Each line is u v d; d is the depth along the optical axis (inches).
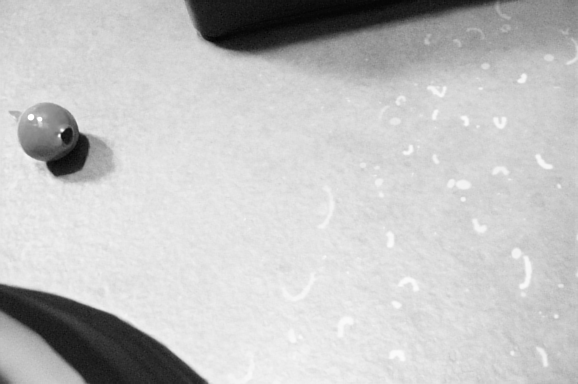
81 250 6.95
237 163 7.33
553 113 7.23
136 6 8.88
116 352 2.01
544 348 5.90
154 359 2.14
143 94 8.02
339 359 6.05
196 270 6.69
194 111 7.79
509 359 5.88
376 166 7.12
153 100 7.95
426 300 6.26
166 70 8.19
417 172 7.02
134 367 1.99
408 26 8.15
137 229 7.02
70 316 2.18
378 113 7.49
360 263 6.54
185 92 7.97
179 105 7.87
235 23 8.09
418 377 5.89
